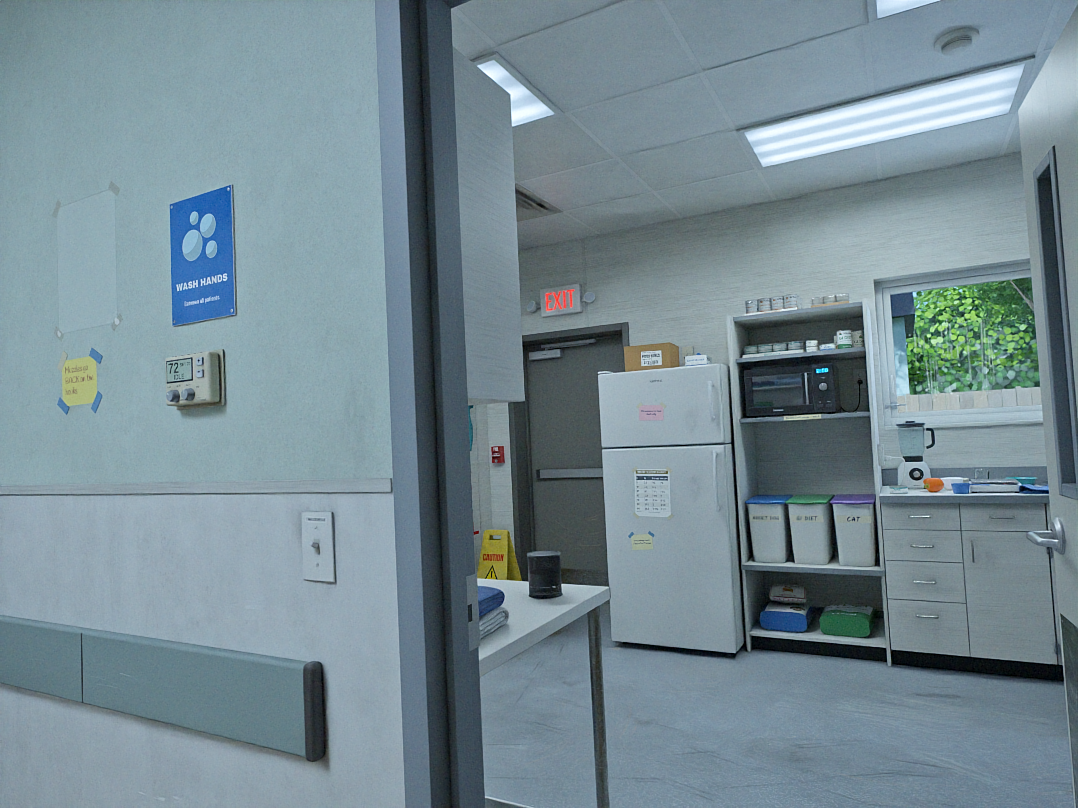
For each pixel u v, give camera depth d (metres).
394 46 1.069
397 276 1.058
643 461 4.075
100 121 1.461
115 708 1.356
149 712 1.305
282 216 1.196
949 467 3.976
